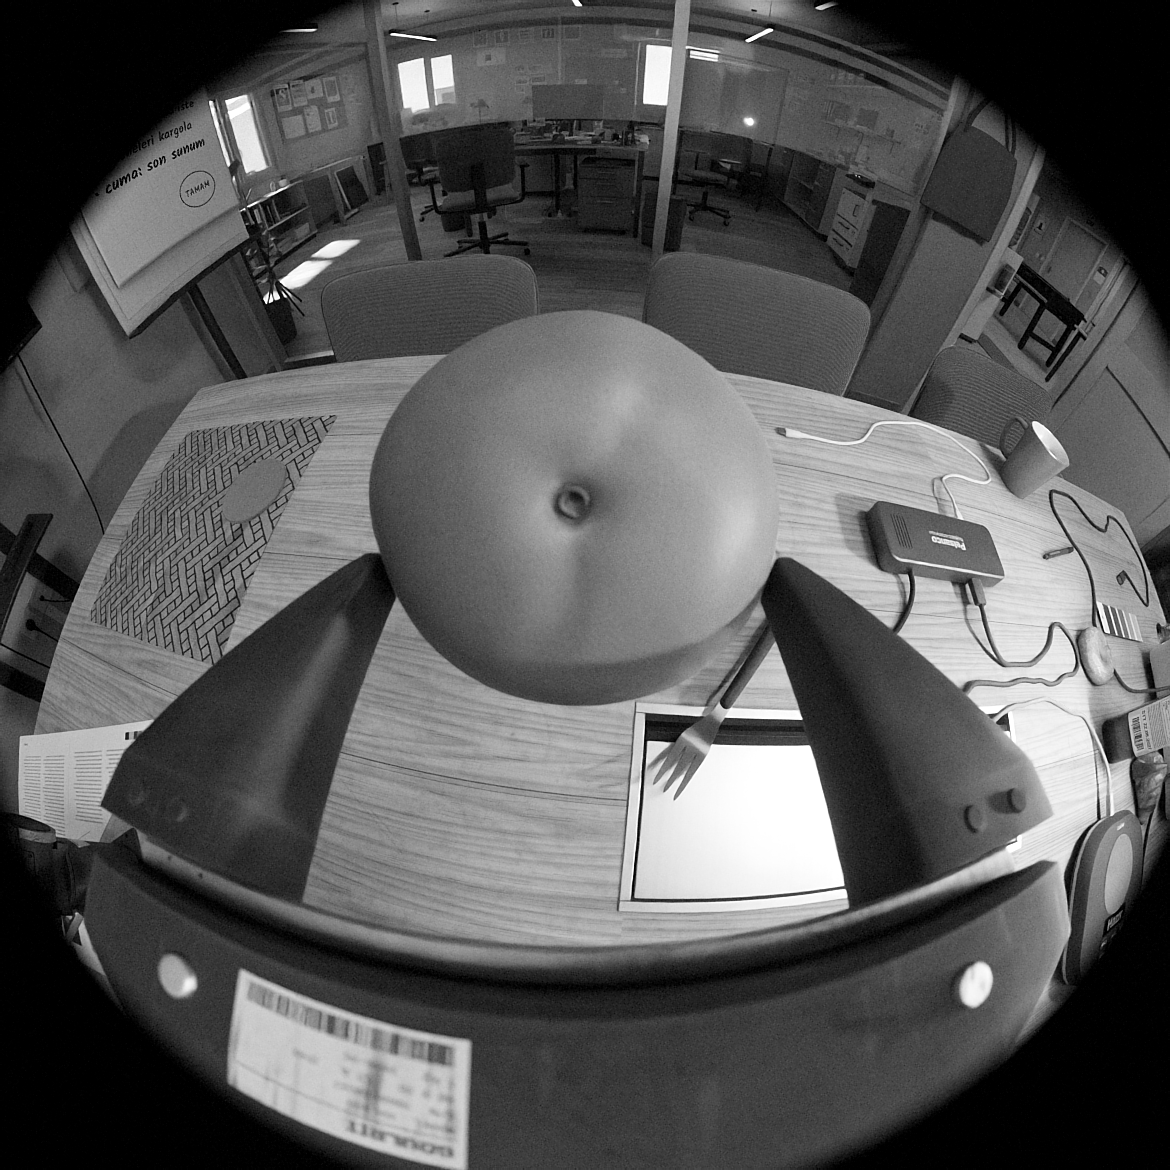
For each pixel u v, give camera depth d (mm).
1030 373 2340
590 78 2829
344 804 259
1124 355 684
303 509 383
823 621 78
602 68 2685
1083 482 1109
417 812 261
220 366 1329
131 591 331
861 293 1522
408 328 627
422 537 69
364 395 468
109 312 659
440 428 64
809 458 426
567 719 297
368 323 613
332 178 2724
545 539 66
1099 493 1011
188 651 304
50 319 421
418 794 267
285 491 394
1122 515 457
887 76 1459
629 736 292
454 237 2626
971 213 704
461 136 1405
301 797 58
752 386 483
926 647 323
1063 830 219
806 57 2119
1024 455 387
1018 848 222
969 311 1057
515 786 274
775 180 3977
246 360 1481
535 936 224
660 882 243
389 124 783
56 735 233
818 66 2189
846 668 68
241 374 1224
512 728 293
